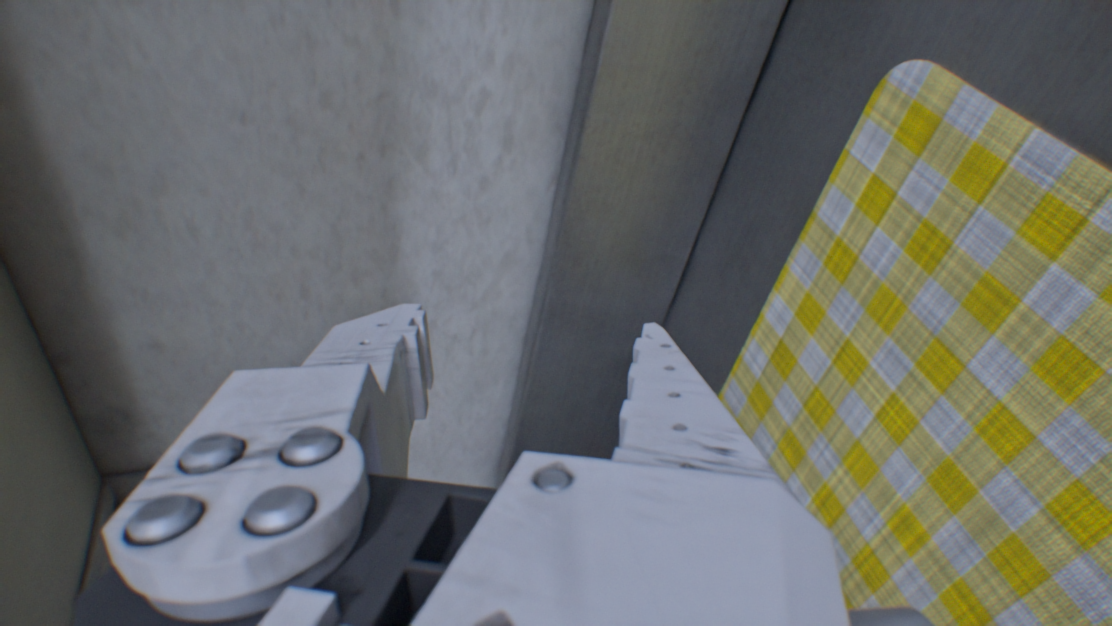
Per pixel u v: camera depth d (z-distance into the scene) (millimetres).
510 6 354
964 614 303
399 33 346
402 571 64
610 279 485
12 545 348
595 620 53
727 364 464
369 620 59
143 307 409
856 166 341
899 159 317
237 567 56
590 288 484
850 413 357
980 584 294
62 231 364
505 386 565
